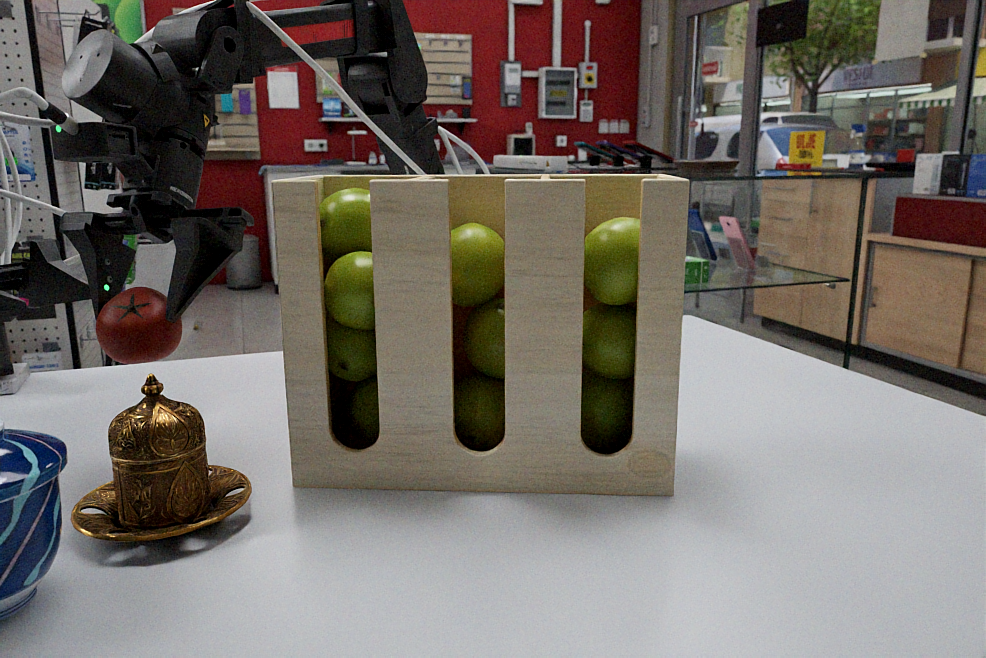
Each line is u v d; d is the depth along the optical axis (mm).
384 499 612
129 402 852
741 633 440
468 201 683
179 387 905
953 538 546
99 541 548
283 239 587
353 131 5697
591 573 504
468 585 490
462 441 668
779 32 4970
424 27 6029
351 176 685
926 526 564
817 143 4638
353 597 478
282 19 727
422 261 584
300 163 5953
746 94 5430
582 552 530
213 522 539
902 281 3452
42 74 1633
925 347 3362
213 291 5672
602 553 528
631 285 589
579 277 579
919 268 3360
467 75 6196
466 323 664
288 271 592
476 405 649
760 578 497
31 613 463
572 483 617
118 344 602
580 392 600
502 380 671
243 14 676
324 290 611
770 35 5054
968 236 3106
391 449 621
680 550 532
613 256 584
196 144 658
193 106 657
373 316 608
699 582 492
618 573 503
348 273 599
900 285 3464
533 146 6314
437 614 460
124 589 488
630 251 582
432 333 596
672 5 6170
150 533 525
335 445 623
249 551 533
